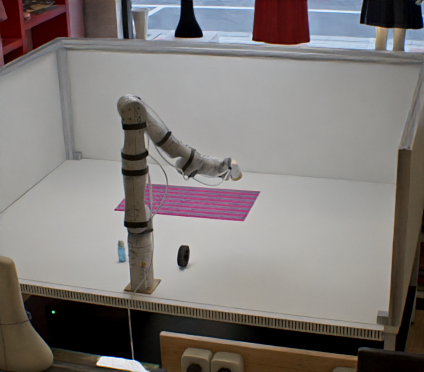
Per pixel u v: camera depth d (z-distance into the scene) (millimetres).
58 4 6237
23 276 3441
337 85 4097
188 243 3676
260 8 6370
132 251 3245
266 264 3478
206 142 4412
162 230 3801
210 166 3275
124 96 3068
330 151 4233
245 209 3969
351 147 4192
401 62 3963
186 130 4420
